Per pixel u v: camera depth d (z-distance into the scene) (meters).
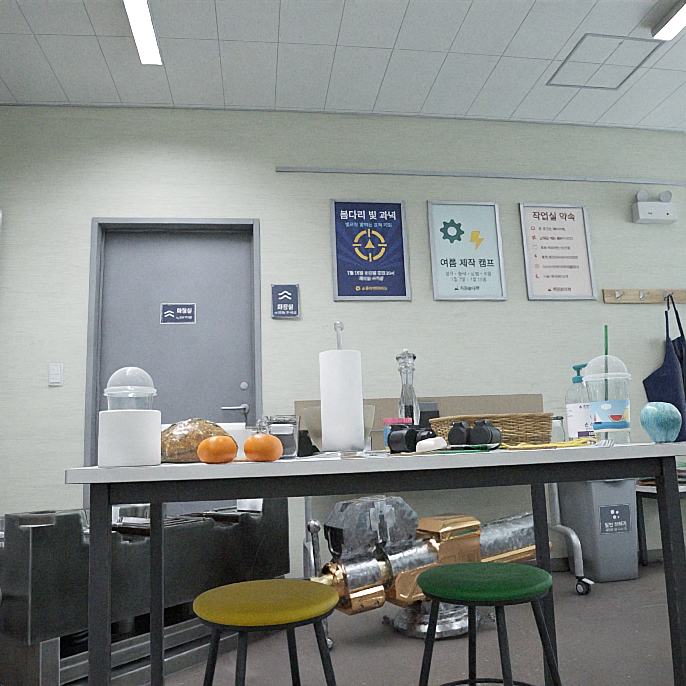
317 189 3.609
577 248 3.772
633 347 3.718
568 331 3.675
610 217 3.854
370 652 2.202
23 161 3.394
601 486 3.138
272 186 3.573
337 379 1.345
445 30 2.977
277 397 3.364
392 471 1.122
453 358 3.543
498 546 2.589
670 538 1.169
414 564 2.384
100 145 3.472
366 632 2.447
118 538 1.939
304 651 2.241
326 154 3.656
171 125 3.553
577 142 3.918
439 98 3.584
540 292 3.684
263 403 3.347
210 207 3.499
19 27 2.801
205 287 3.529
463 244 3.668
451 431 1.369
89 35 2.894
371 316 3.519
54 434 3.167
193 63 3.159
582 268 3.753
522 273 3.699
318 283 3.509
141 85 3.327
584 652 2.084
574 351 3.658
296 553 3.234
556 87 3.499
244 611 1.183
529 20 2.917
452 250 3.651
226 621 1.178
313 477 1.100
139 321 3.443
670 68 3.326
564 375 3.622
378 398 3.441
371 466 1.078
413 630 2.346
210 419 3.404
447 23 2.926
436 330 3.559
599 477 1.176
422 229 3.657
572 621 2.453
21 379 3.191
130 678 1.901
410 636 2.371
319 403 3.211
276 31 2.940
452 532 2.456
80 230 3.372
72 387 3.221
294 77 3.324
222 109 3.605
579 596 2.839
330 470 1.067
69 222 3.371
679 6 2.776
